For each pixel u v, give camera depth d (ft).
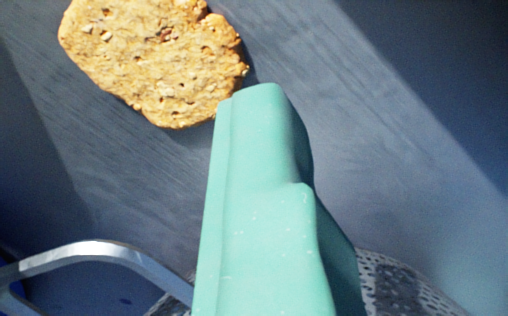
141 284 0.766
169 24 0.439
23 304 0.414
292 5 0.440
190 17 0.434
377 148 0.553
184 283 0.380
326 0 0.436
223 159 0.218
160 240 0.686
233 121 0.241
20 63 0.495
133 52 0.459
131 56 0.462
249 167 0.201
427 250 0.677
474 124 0.524
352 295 0.169
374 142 0.547
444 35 0.454
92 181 0.609
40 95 0.521
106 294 0.790
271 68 0.486
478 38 0.455
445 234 0.652
